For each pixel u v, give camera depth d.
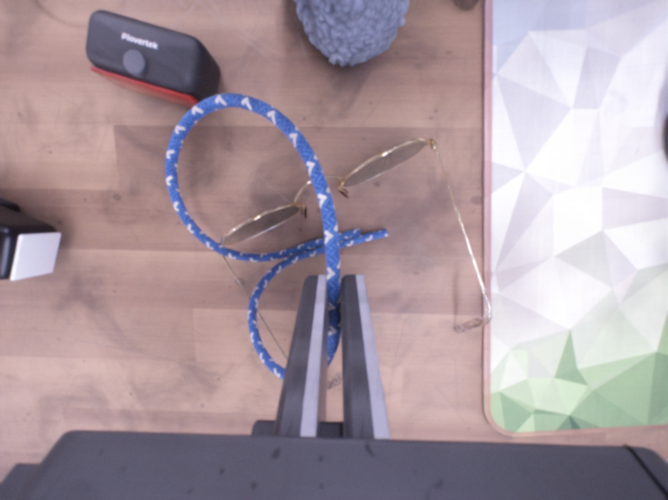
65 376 0.197
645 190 0.164
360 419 0.052
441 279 0.179
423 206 0.172
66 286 0.187
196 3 0.158
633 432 0.192
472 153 0.166
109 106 0.168
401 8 0.128
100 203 0.177
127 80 0.132
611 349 0.180
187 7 0.158
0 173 0.176
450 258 0.176
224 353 0.191
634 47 0.153
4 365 0.197
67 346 0.193
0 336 0.194
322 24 0.123
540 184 0.165
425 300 0.181
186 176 0.173
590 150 0.162
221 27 0.159
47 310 0.190
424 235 0.175
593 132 0.160
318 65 0.161
